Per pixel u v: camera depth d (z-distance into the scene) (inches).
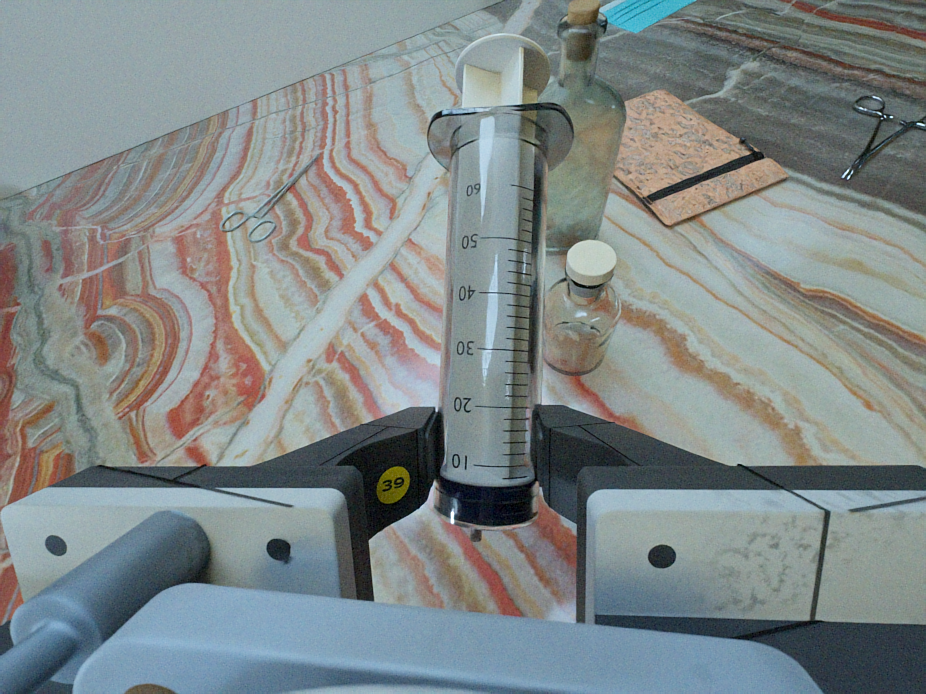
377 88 21.67
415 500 3.88
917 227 12.31
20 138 19.44
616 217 14.24
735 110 16.52
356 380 12.13
